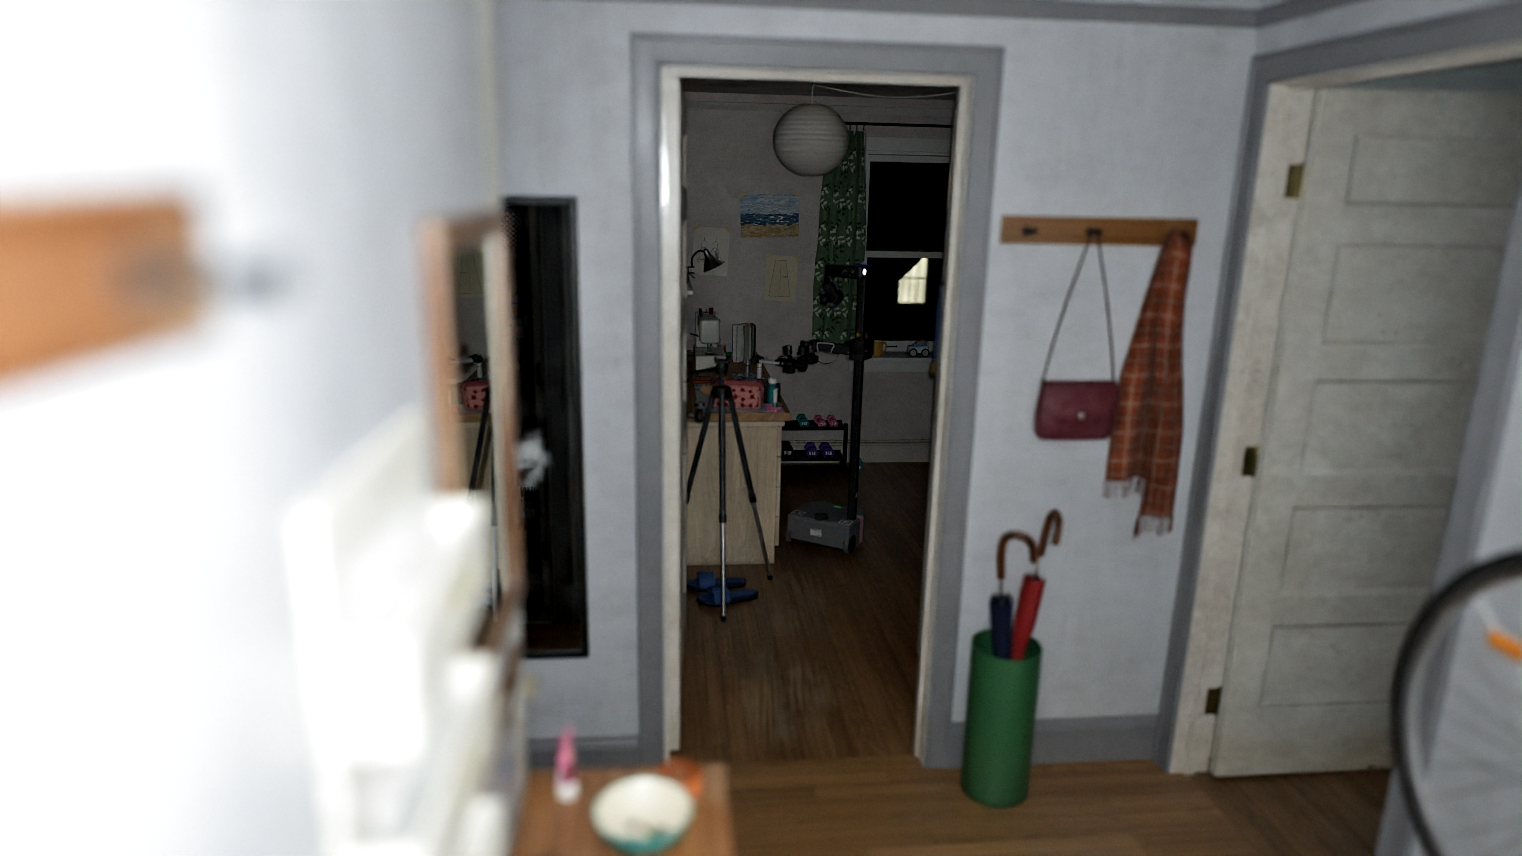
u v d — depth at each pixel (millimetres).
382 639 625
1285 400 2625
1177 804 2803
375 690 630
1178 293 2560
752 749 3029
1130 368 2672
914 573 4445
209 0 487
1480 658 1823
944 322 2664
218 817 493
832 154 4615
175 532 451
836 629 3864
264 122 554
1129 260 2621
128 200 381
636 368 2536
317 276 638
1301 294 2551
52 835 359
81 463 378
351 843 671
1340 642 2857
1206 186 2591
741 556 4496
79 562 377
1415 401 2680
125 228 378
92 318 356
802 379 6058
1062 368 2680
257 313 543
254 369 539
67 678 369
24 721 344
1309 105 2469
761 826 2666
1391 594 2821
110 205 368
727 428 4331
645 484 2624
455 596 771
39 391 326
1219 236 2631
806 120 4552
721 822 1459
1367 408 2670
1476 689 1833
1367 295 2584
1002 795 2754
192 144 469
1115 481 2786
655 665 2767
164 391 442
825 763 2964
